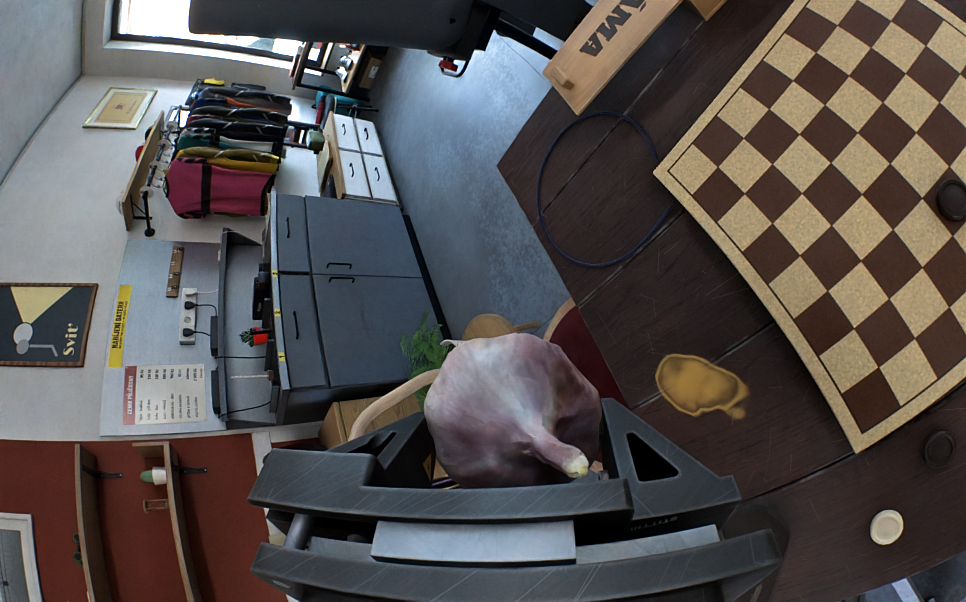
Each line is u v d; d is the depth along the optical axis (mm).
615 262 372
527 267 1538
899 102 143
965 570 250
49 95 1466
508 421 95
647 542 61
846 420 187
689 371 308
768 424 246
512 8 720
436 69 2196
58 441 923
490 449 96
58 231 1339
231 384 1583
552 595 50
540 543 61
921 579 348
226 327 1728
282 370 1347
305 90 3314
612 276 380
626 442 102
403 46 707
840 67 175
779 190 232
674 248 322
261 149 2048
